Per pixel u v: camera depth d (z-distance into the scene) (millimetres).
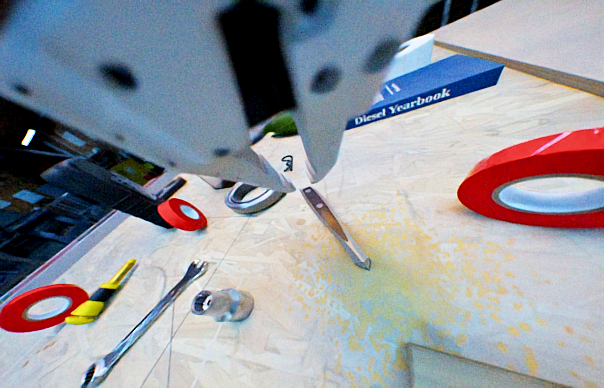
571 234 97
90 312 210
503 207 105
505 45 264
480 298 94
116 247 362
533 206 99
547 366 72
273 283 152
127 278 257
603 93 147
